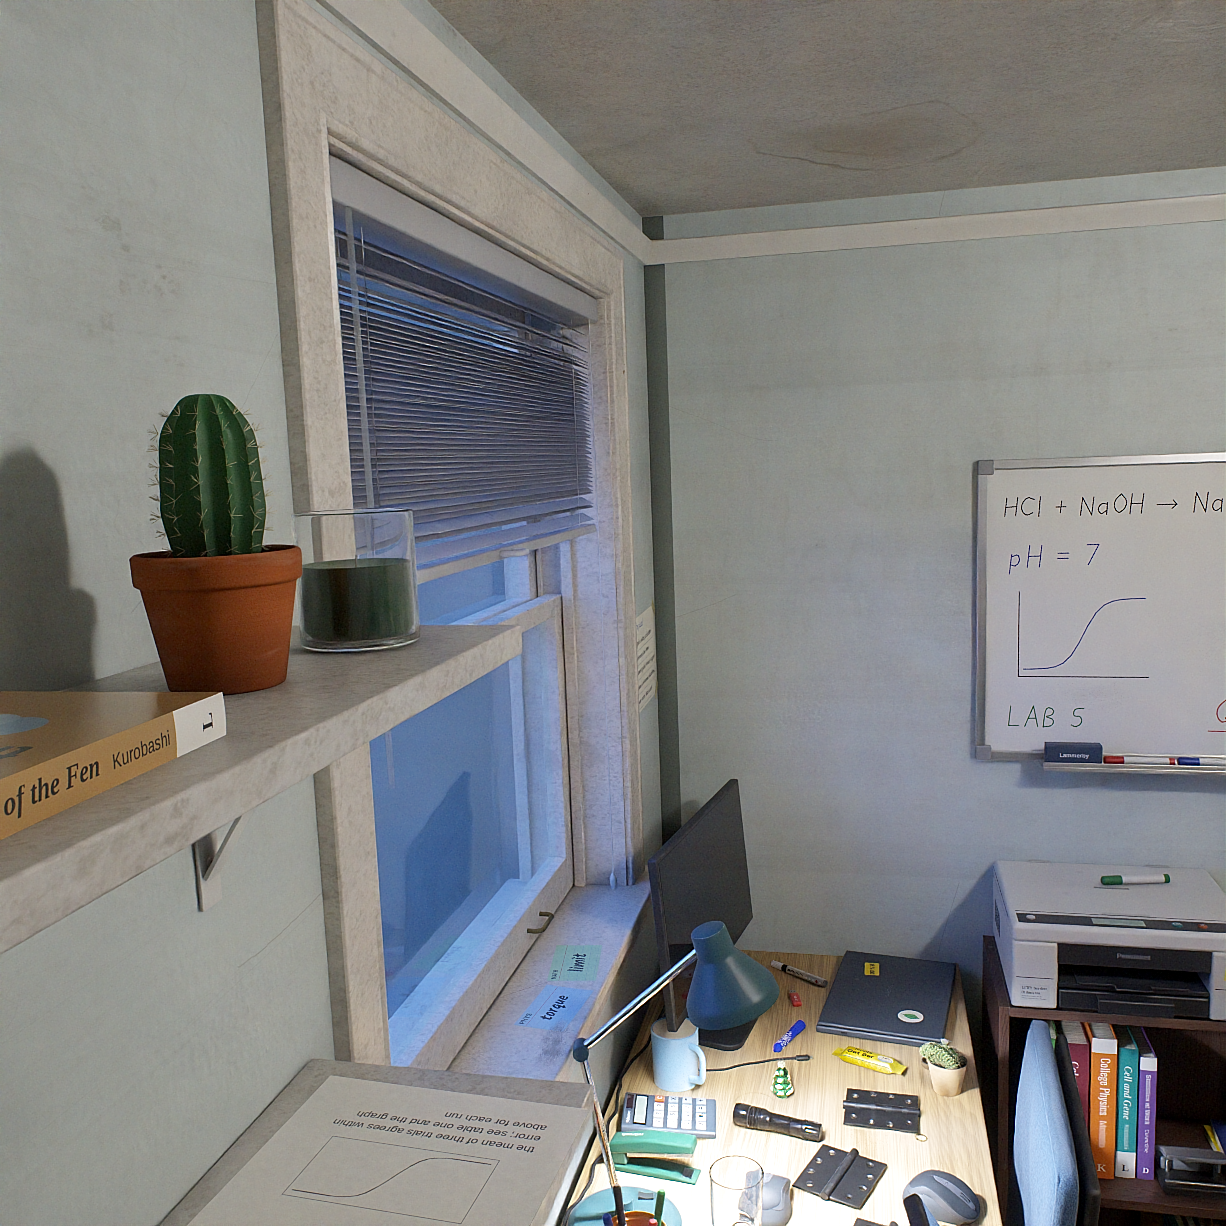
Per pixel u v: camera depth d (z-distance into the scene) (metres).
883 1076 1.922
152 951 0.728
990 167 1.994
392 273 1.452
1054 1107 1.545
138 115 0.719
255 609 0.602
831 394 2.261
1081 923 1.981
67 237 0.655
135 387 0.714
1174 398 2.122
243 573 0.591
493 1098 0.857
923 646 2.290
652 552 2.386
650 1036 2.049
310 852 0.932
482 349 1.473
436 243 1.237
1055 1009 2.007
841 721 2.350
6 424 0.608
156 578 0.586
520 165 1.498
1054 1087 1.594
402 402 1.224
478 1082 0.881
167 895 0.744
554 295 1.696
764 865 2.431
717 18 1.268
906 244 2.184
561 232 1.651
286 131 0.867
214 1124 0.795
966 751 2.301
